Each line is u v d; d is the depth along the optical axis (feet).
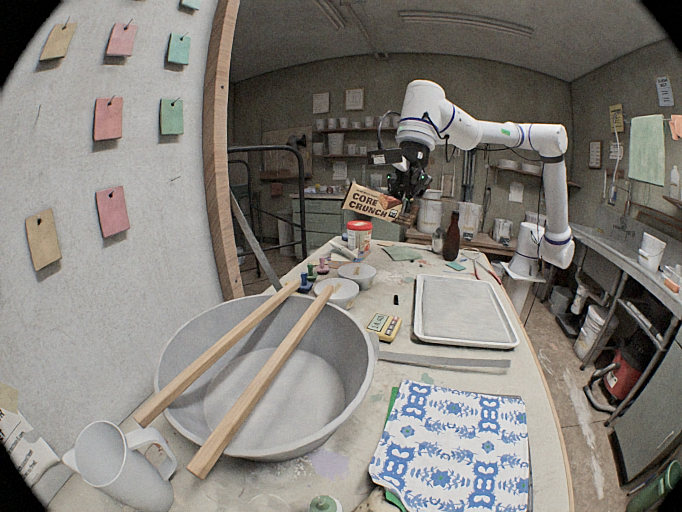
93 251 0.701
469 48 5.681
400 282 2.577
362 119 8.682
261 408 1.115
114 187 0.752
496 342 1.565
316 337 1.531
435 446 0.905
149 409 0.582
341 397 1.229
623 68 1.775
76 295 0.608
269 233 12.001
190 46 0.855
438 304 2.074
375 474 0.759
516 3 2.358
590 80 3.717
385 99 8.102
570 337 4.746
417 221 8.727
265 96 9.289
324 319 1.486
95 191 0.659
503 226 7.539
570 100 5.450
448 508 0.589
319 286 2.148
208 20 0.849
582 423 2.435
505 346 1.496
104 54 0.370
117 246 0.842
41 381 0.307
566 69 4.304
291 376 1.359
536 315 6.016
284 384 1.295
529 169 6.737
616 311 3.937
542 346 4.733
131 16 0.351
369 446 0.945
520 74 5.909
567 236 2.819
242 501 0.610
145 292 1.042
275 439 0.947
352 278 2.294
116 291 0.851
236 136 10.488
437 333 1.696
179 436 0.834
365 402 1.204
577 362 3.925
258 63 7.588
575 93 4.981
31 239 0.328
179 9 0.599
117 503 0.294
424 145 1.623
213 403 1.088
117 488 0.258
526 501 0.495
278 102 9.268
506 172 7.763
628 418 1.499
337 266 2.935
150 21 0.488
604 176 4.543
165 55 0.733
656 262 1.897
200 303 1.484
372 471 0.780
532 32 3.206
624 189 3.283
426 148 1.639
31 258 0.343
